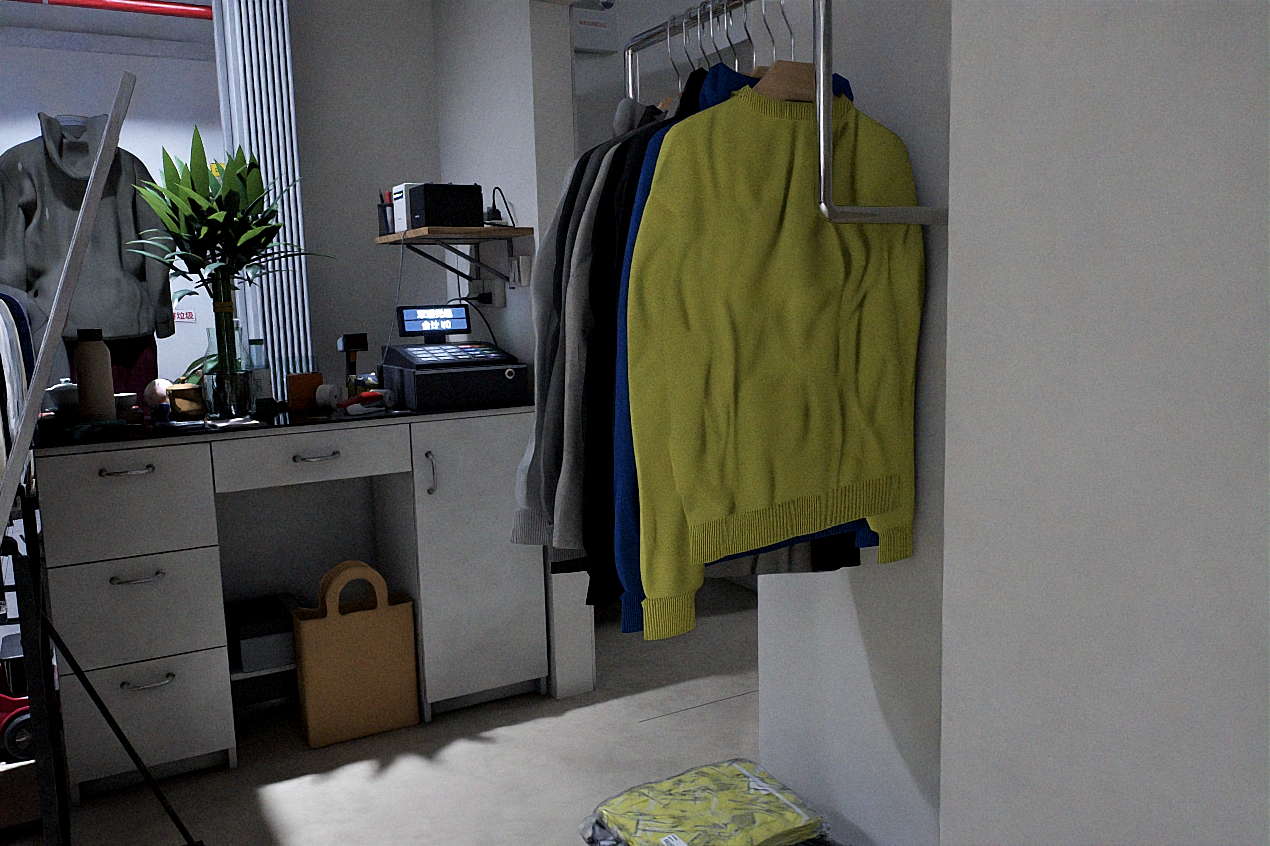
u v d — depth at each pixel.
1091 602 1.022
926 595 1.669
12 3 5.998
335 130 3.293
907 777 1.748
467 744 2.742
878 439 1.545
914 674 1.710
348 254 3.355
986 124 1.079
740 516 1.396
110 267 3.467
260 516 2.980
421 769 2.605
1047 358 1.040
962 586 1.169
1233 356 0.876
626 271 1.300
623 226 1.346
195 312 6.662
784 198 1.385
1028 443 1.071
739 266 1.354
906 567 1.703
